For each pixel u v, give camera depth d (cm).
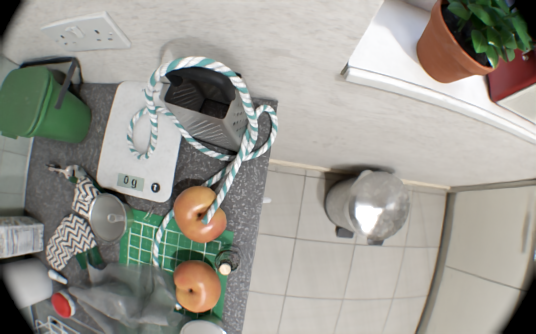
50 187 44.3
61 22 22.6
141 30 27.8
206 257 43.1
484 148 48.6
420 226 133.2
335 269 129.8
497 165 60.2
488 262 80.7
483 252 86.5
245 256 43.5
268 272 129.4
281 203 134.6
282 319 125.3
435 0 29.7
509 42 15.3
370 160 91.3
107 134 44.3
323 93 41.4
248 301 126.8
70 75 33.7
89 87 47.6
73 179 44.2
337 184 126.1
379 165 98.4
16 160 40.3
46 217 43.2
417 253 130.9
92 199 40.3
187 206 37.1
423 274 128.9
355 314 125.8
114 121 44.7
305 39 27.1
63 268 41.7
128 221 40.1
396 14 32.4
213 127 33.3
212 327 35.9
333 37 25.6
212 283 36.7
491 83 29.8
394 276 129.0
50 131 33.9
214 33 28.2
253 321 124.9
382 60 31.1
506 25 14.3
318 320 125.3
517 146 40.0
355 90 37.8
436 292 120.9
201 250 43.2
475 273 87.5
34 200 43.7
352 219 91.5
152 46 32.0
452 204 129.9
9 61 31.9
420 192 136.2
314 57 30.7
